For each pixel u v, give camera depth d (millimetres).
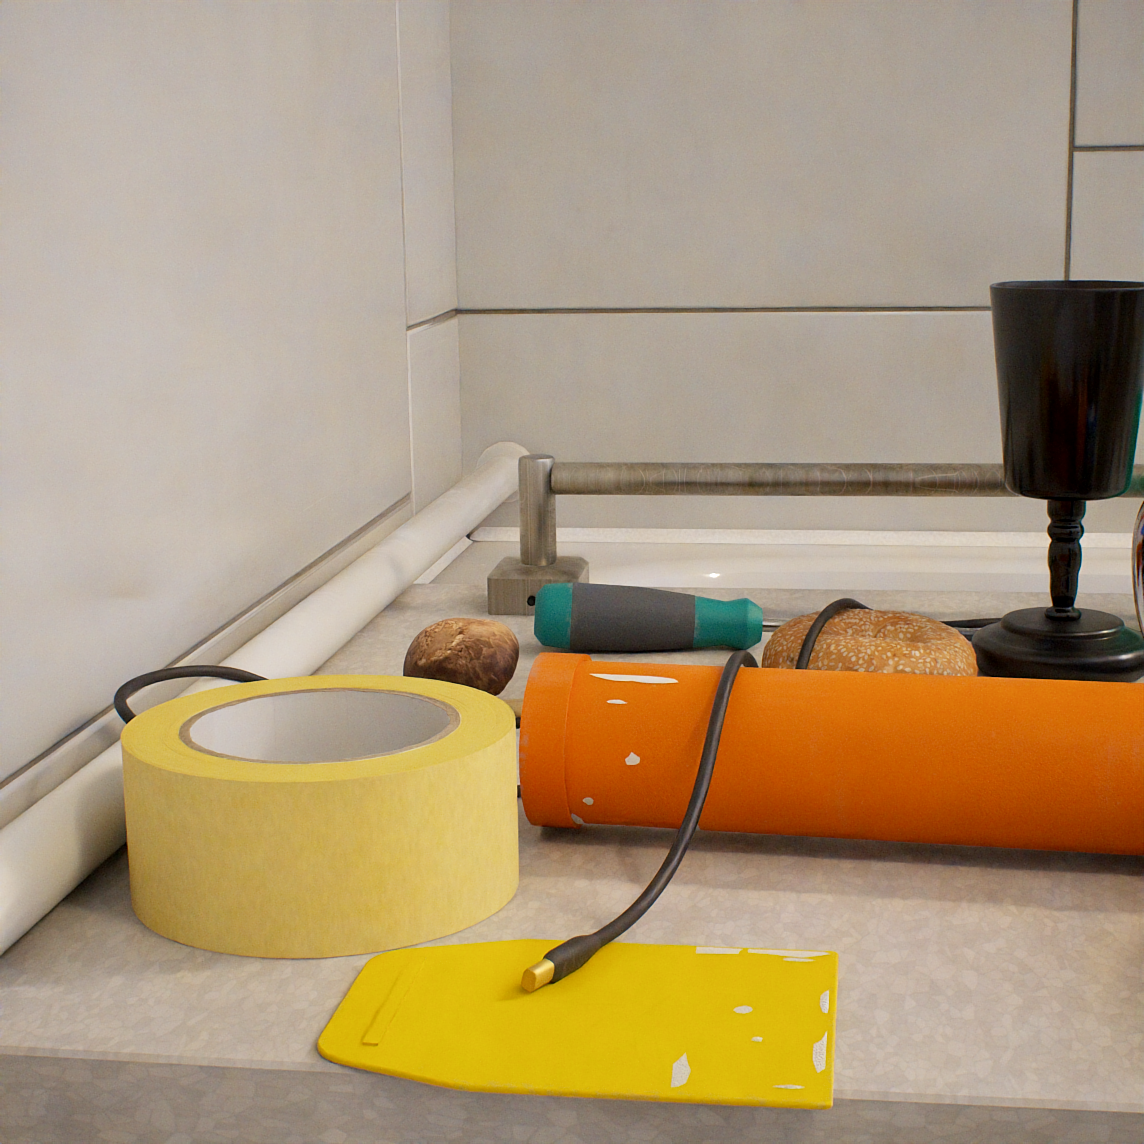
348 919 532
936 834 591
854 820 592
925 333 1287
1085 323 764
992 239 1268
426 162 1227
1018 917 553
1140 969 515
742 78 1271
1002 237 1267
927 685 594
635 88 1282
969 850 608
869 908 562
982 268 1273
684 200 1292
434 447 1261
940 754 580
